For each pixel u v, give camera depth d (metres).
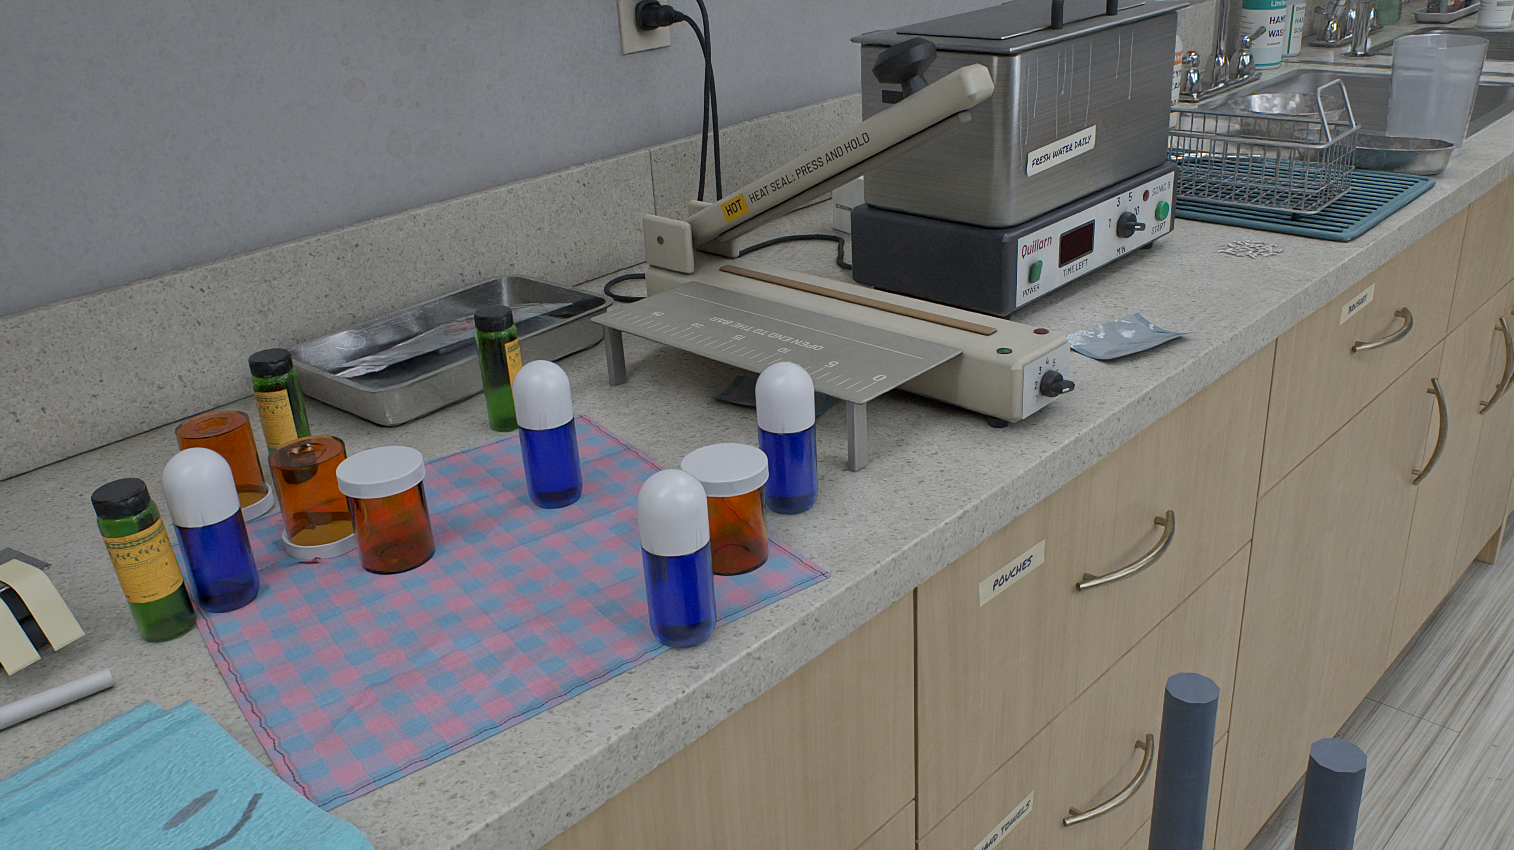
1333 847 0.608
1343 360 1.460
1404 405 1.695
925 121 0.955
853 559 0.816
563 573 0.818
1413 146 1.625
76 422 1.026
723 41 1.464
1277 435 1.362
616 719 0.679
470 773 0.645
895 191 1.215
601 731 0.670
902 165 1.198
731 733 0.780
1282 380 1.330
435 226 1.224
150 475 0.992
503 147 1.281
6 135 0.955
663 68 1.409
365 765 0.654
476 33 1.226
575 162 1.353
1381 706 2.065
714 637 0.744
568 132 1.336
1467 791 1.876
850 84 1.646
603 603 0.783
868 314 1.056
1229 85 2.154
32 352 0.988
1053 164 1.172
